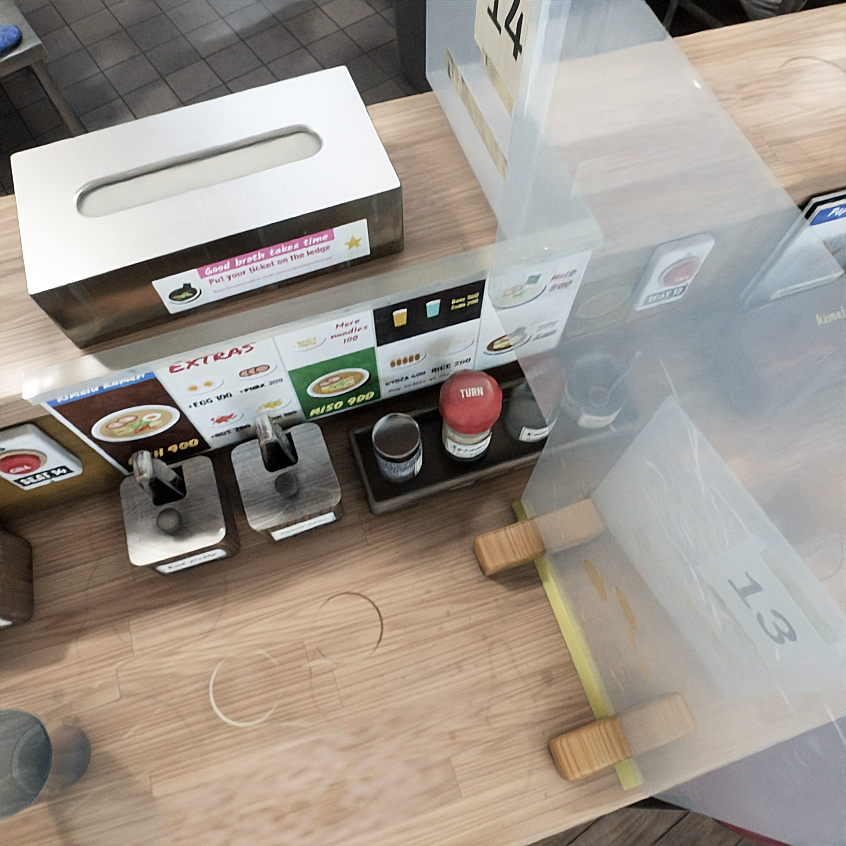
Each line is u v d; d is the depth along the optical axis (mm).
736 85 582
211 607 596
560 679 572
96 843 521
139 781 540
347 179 448
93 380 468
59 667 575
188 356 479
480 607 597
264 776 542
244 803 534
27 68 2136
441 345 586
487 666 577
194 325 481
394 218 471
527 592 602
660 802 1032
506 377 689
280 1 2296
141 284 438
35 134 2046
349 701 565
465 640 585
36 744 550
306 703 564
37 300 417
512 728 557
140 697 566
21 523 627
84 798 534
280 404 588
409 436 574
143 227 432
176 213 437
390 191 446
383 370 593
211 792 537
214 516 565
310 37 2219
